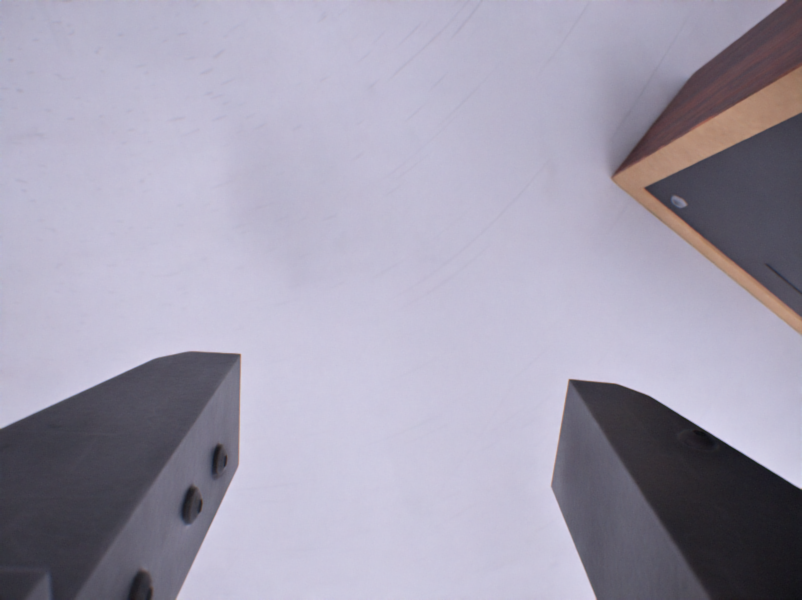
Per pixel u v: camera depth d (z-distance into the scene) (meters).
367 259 0.213
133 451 0.089
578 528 0.117
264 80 0.212
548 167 0.216
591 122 0.217
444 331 0.214
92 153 0.209
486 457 0.214
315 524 0.211
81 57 0.210
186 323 0.210
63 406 0.100
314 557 0.211
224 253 0.211
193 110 0.211
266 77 0.212
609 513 0.102
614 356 0.217
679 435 0.110
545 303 0.216
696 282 0.218
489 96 0.216
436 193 0.214
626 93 0.218
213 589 0.210
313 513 0.211
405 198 0.214
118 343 0.209
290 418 0.211
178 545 0.096
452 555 0.213
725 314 0.219
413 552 0.213
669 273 0.218
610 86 0.218
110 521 0.074
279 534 0.211
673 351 0.218
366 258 0.213
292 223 0.212
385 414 0.213
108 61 0.210
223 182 0.211
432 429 0.213
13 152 0.208
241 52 0.212
